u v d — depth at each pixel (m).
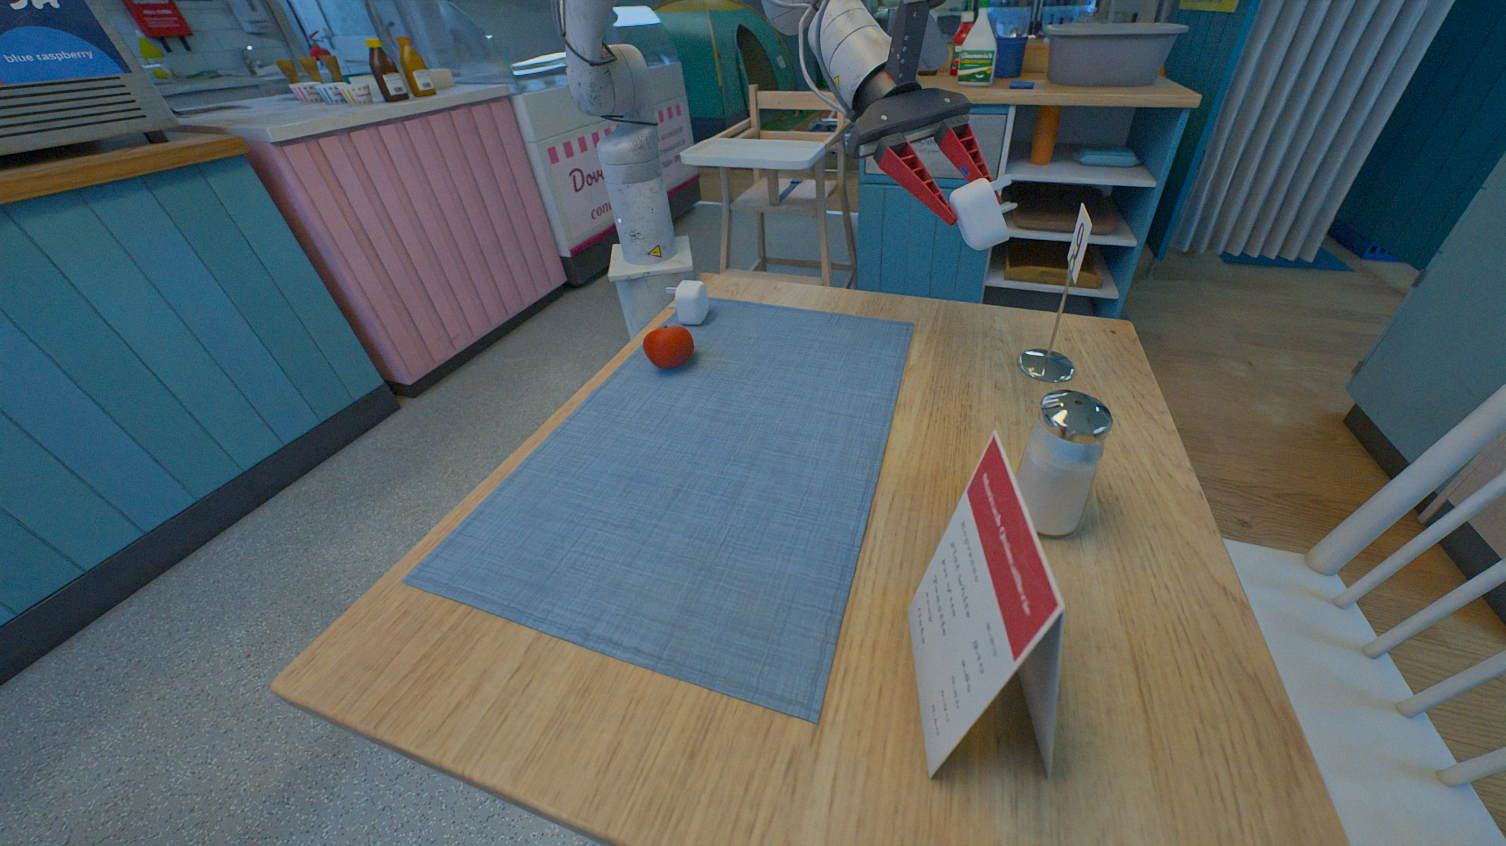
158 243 1.187
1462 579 1.164
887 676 0.369
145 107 1.172
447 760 0.335
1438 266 1.344
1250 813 0.303
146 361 1.194
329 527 1.364
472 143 1.842
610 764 0.330
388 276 1.636
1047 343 0.716
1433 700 0.553
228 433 1.349
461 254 1.860
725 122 4.173
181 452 1.269
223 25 2.839
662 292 0.887
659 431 0.586
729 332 0.759
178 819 0.873
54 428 1.082
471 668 0.381
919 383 0.649
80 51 1.078
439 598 0.427
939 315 0.787
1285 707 0.347
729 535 0.469
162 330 1.211
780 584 0.428
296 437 1.494
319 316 1.509
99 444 1.143
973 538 0.307
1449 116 2.116
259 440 1.413
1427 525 1.273
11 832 0.864
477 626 0.407
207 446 1.313
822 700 0.356
